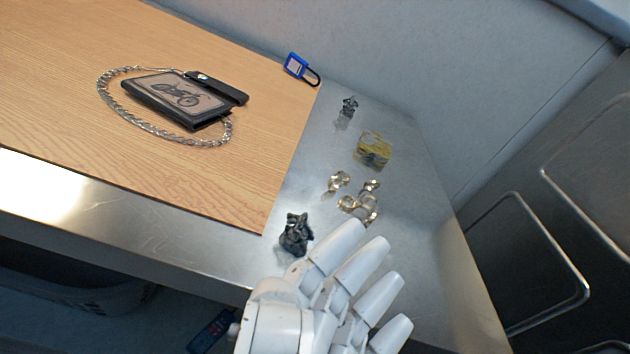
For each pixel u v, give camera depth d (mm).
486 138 736
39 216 181
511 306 577
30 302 634
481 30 584
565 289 491
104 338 639
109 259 197
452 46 609
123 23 453
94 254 195
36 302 639
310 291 113
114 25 434
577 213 517
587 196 514
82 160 224
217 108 337
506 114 690
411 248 309
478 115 699
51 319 627
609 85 551
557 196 568
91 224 191
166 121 304
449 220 389
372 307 127
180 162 266
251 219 247
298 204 290
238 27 634
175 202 229
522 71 624
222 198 252
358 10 587
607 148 511
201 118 308
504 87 650
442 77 652
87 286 700
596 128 545
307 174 338
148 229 205
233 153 308
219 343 724
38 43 320
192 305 767
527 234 604
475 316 268
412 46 618
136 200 219
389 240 304
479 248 721
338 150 417
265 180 295
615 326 408
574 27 561
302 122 435
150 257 190
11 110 233
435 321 245
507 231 657
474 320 264
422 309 249
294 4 593
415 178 448
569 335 459
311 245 255
